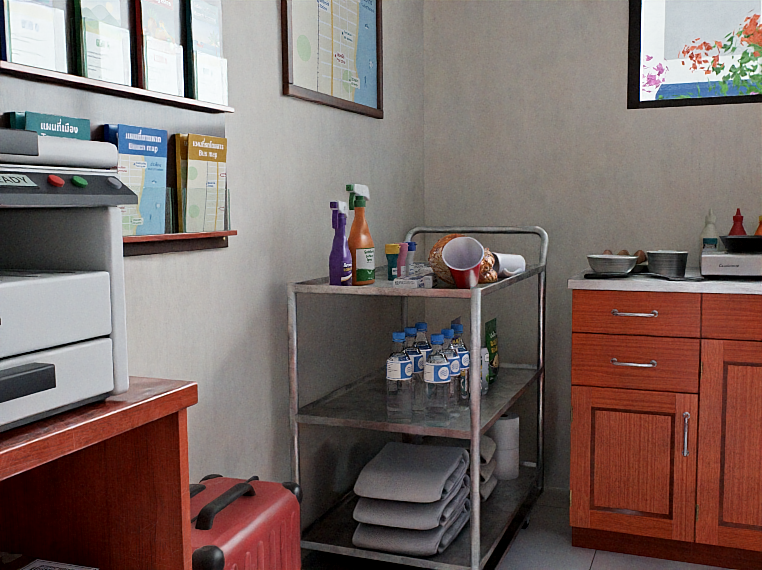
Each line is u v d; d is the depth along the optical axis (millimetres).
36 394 808
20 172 783
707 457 2304
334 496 2436
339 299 2432
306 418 2033
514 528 2330
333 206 1993
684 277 2335
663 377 2327
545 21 2911
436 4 3051
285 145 2095
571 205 2939
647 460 2372
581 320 2397
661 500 2368
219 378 1837
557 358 3011
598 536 2505
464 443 2402
